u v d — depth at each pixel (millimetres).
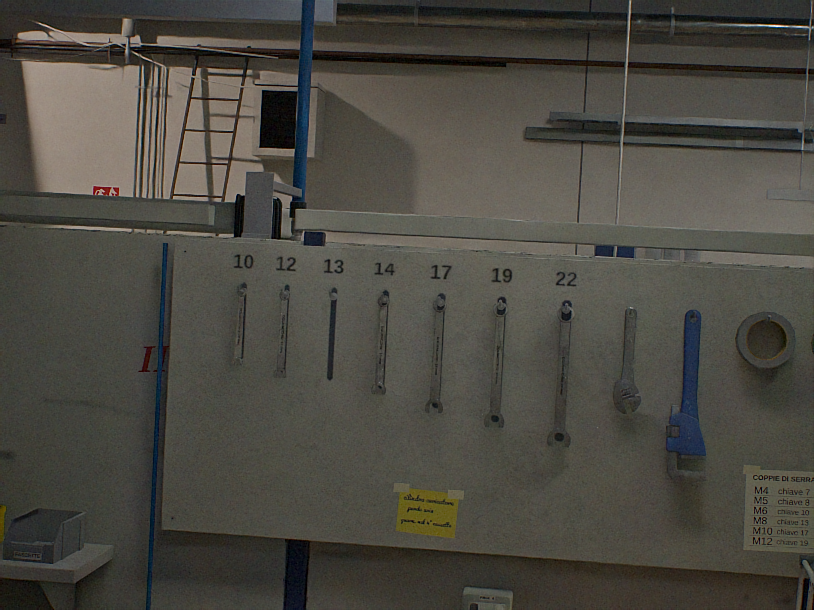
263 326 2753
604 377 2681
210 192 12235
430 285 2713
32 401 2859
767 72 11569
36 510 2805
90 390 2844
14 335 2859
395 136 12039
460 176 11986
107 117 12319
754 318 2606
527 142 11914
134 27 12081
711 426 2661
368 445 2736
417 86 12005
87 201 2827
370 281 2726
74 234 2839
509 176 11939
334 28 12071
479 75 11943
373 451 2735
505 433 2705
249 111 12175
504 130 11933
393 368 2726
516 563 2757
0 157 12439
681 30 11509
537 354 2694
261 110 11757
